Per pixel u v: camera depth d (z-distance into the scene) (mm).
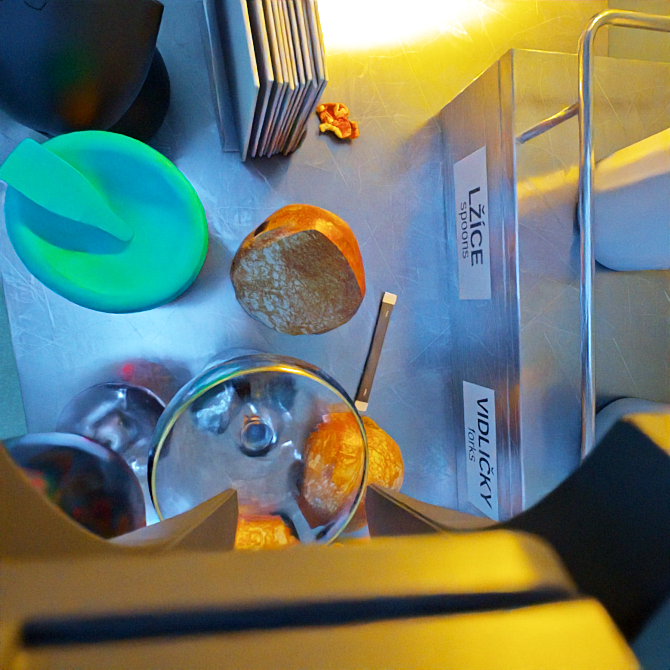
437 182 377
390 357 380
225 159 326
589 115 239
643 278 331
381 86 355
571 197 305
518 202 293
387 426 385
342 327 364
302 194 345
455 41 370
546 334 310
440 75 369
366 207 361
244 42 217
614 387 333
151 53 238
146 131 299
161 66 295
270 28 217
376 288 370
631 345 334
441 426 401
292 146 328
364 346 372
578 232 309
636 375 338
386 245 369
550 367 313
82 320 308
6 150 287
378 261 368
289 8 223
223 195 328
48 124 228
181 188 212
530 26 389
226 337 338
